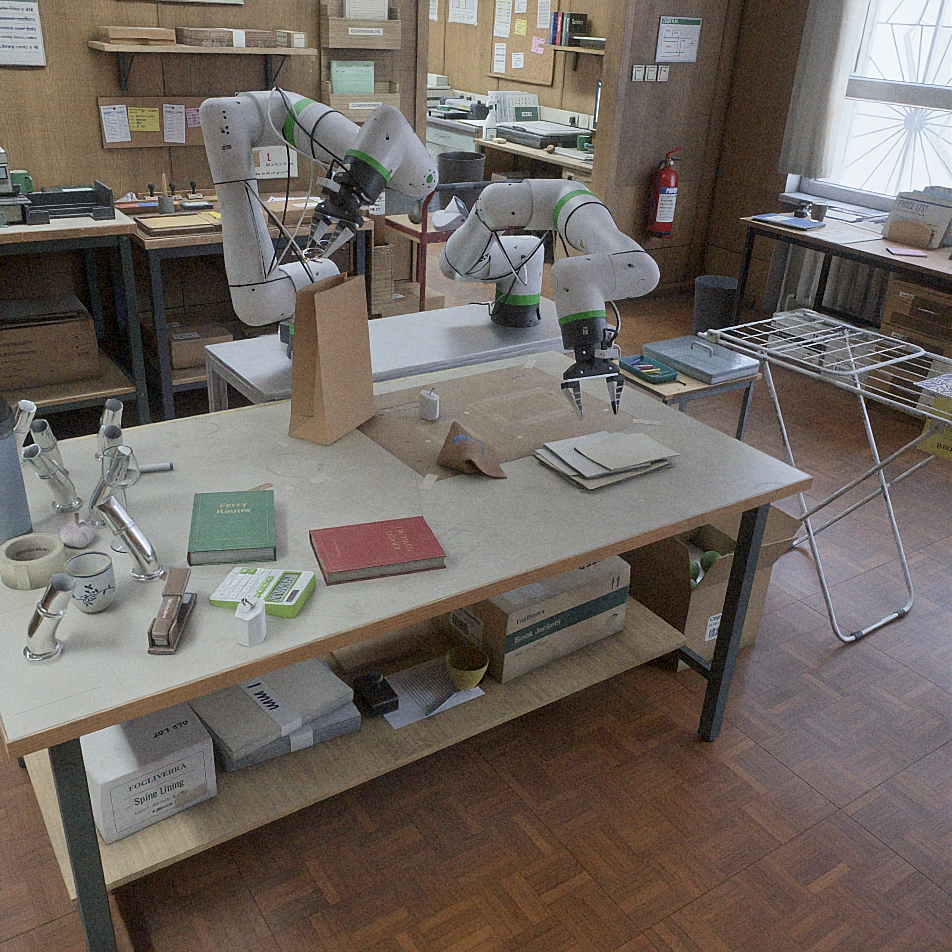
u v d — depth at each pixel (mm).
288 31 3979
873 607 2960
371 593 1554
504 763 2276
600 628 2351
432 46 8179
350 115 4321
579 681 2225
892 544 3324
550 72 6954
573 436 2157
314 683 2069
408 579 1596
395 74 4465
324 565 1575
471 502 1852
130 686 1320
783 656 2711
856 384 2951
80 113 3792
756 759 2331
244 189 2171
